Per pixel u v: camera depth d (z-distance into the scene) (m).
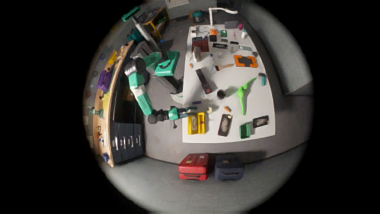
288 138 1.072
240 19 1.890
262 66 0.630
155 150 1.444
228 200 0.432
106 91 0.821
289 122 1.134
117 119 1.313
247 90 0.613
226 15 2.018
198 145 1.363
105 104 0.765
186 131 0.623
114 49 0.992
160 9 1.520
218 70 0.670
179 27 2.103
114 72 0.862
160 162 1.291
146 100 0.410
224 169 0.774
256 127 0.543
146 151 1.464
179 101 1.506
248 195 0.425
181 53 1.787
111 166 0.604
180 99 1.510
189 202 0.442
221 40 0.741
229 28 0.774
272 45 1.200
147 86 1.749
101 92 0.876
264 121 0.539
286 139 1.081
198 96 0.660
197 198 0.504
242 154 1.218
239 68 0.657
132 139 1.156
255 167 0.932
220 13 2.093
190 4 1.696
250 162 1.135
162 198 0.441
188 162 0.940
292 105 1.178
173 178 0.849
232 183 0.701
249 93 0.607
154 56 0.510
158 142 1.467
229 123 0.582
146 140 1.510
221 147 1.303
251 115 0.574
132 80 0.346
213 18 2.022
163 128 1.505
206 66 0.702
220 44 0.726
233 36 0.743
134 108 1.438
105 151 0.636
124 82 1.446
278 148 1.088
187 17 2.166
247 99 0.601
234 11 0.506
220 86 0.651
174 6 1.694
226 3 2.384
